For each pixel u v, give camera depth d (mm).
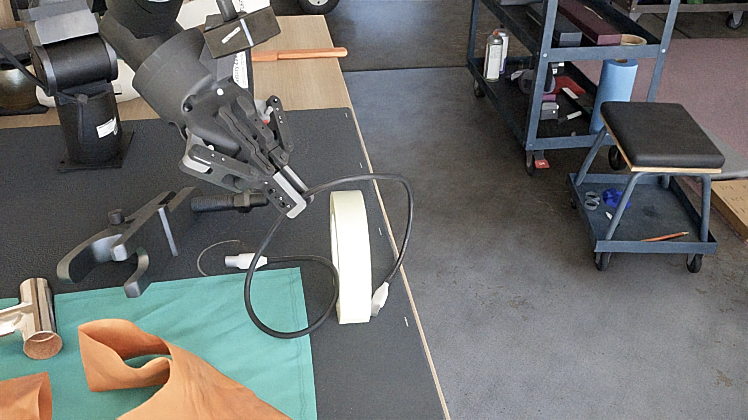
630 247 1954
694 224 2077
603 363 1718
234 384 543
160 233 656
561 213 2277
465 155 2593
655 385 1658
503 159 2572
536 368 1702
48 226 726
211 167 540
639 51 2219
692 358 1734
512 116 2570
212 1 1186
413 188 2393
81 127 789
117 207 758
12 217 739
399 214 2258
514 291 1945
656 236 2022
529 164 2439
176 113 549
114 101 859
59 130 909
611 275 2010
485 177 2461
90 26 771
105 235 655
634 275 2011
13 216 741
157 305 623
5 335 561
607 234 1950
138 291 612
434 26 3800
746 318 1860
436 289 1948
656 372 1693
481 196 2356
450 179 2446
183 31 550
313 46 1209
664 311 1881
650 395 1632
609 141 2402
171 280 656
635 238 2012
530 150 2419
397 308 629
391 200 2327
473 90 3089
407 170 2494
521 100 2690
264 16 522
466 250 2101
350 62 3342
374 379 557
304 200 579
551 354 1742
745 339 1792
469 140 2693
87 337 515
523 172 2495
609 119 2005
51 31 748
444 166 2522
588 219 2031
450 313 1866
